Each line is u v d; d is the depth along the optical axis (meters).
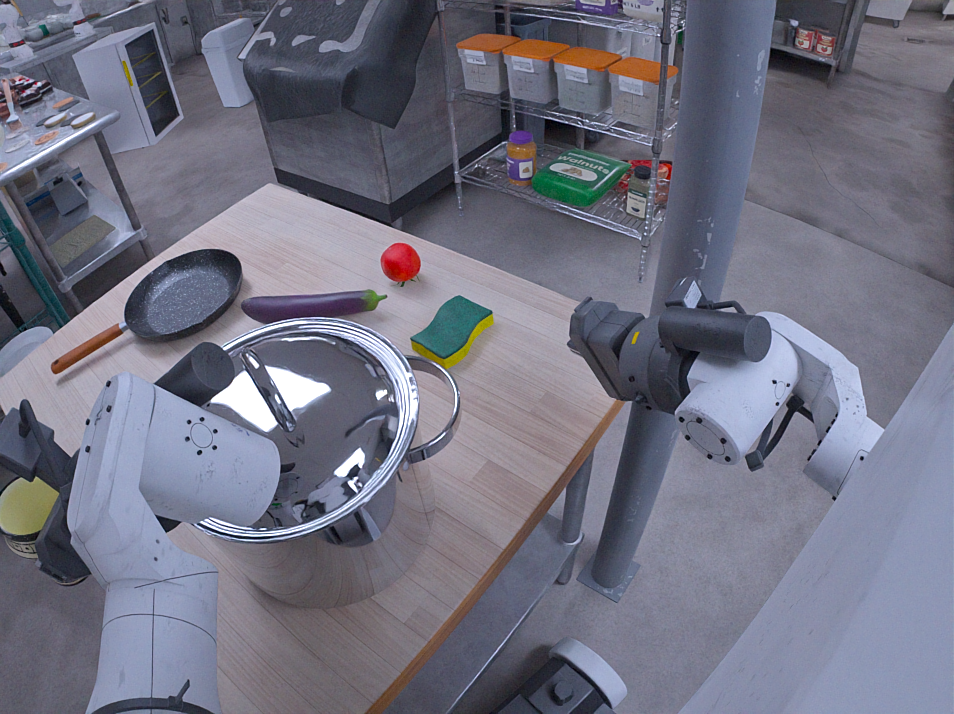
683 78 0.523
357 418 0.468
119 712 0.203
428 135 2.280
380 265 0.950
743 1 0.418
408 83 1.933
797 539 1.366
